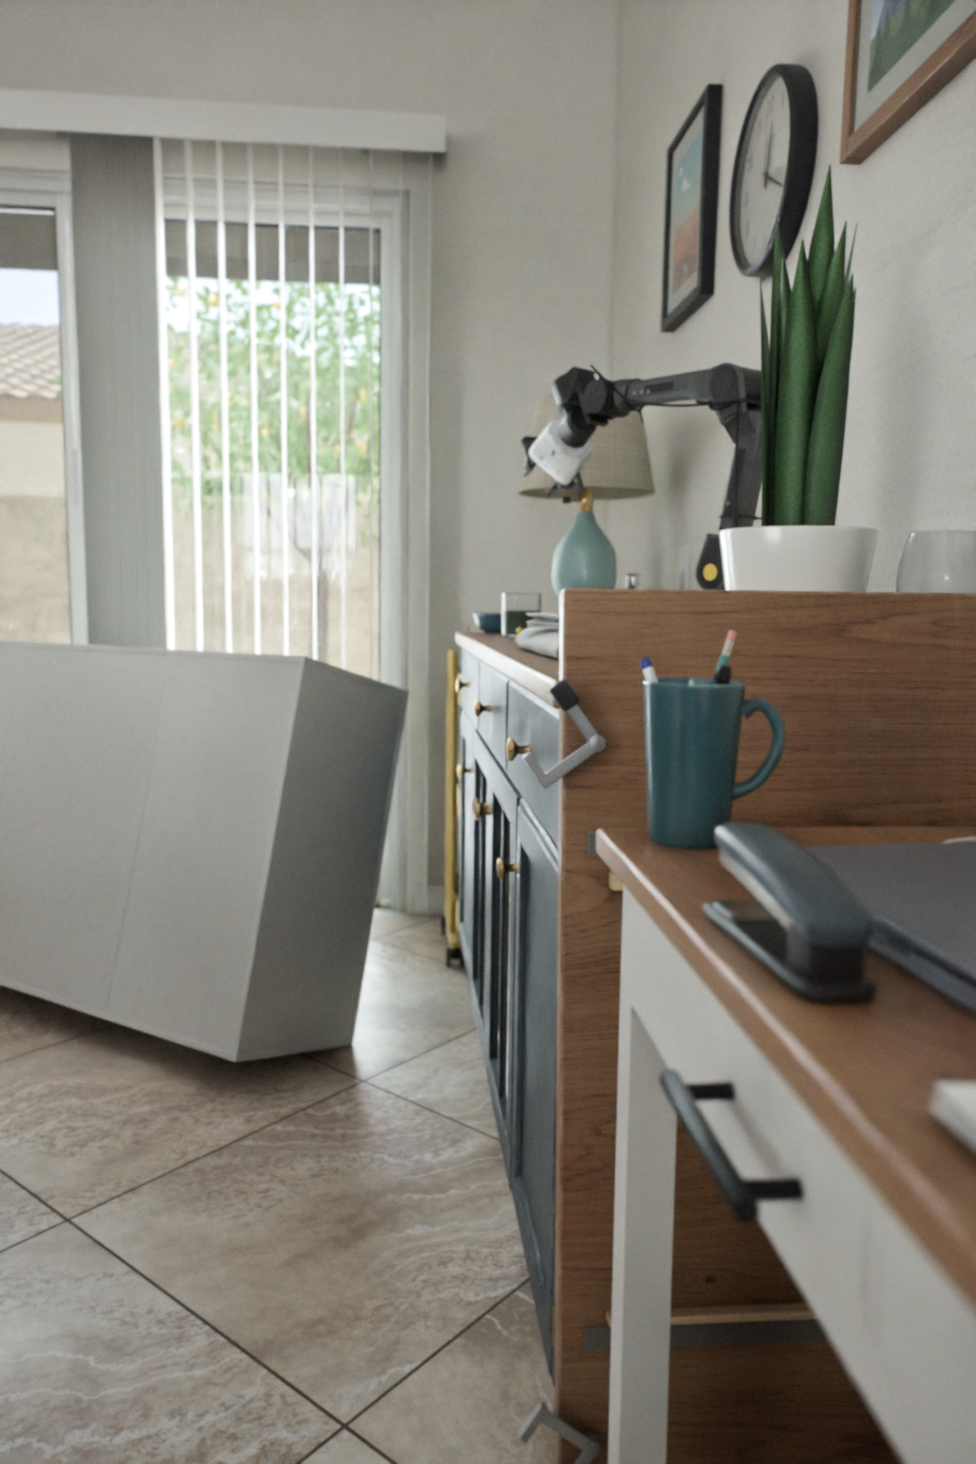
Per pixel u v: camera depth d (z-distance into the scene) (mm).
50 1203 1647
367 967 2702
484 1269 1496
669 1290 876
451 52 2891
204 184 2883
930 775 1023
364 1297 1434
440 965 2724
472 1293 1445
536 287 2983
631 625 993
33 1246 1540
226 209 2954
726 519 1652
